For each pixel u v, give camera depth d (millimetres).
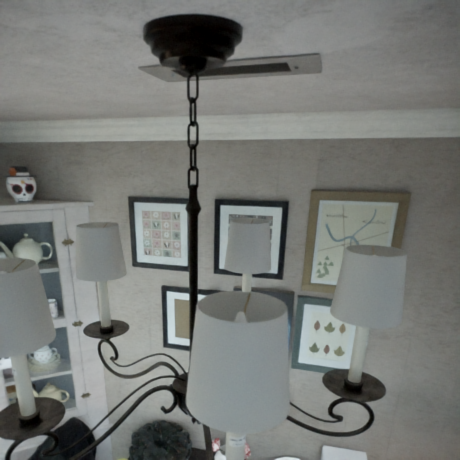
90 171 1857
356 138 1474
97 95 1061
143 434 2026
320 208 1584
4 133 1913
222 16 464
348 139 1483
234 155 1631
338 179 1540
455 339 1607
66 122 1760
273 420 360
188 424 2195
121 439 2399
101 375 2254
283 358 354
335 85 909
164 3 425
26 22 486
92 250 769
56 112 1466
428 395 1720
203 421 366
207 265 1835
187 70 524
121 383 2246
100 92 1011
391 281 553
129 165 1787
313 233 1612
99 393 2287
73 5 431
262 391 346
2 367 1991
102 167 1832
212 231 1772
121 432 2379
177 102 1195
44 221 1874
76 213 1909
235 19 474
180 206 1763
